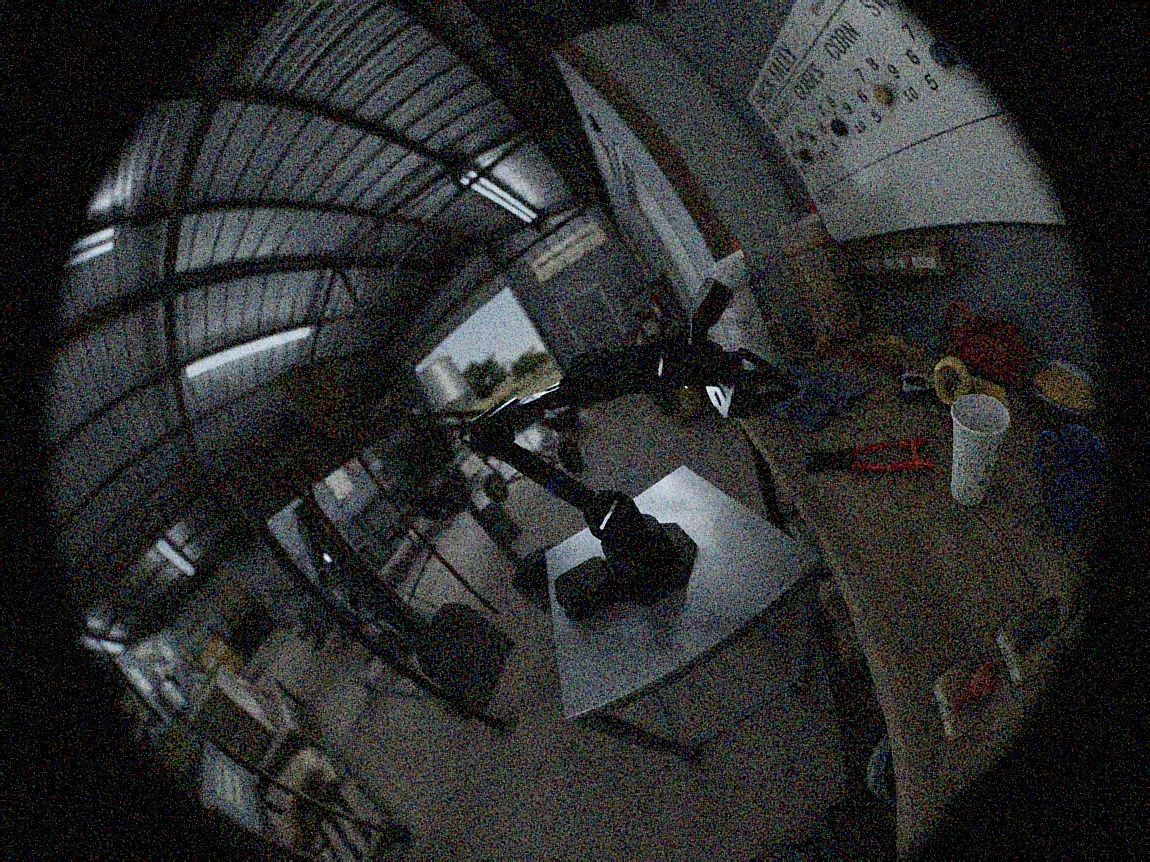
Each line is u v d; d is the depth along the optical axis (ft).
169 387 3.892
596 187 9.823
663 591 1.457
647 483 7.353
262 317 7.726
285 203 4.188
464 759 2.545
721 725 1.628
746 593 1.172
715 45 0.912
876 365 1.339
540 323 17.990
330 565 3.650
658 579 1.554
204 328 4.797
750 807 0.910
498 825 1.414
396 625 3.862
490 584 6.921
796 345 2.436
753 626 1.071
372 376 21.615
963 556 0.326
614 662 1.224
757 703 1.630
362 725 3.443
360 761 2.445
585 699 1.088
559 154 8.821
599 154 4.512
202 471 7.201
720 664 2.650
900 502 0.678
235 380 8.029
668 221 3.502
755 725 1.739
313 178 4.180
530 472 1.711
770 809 0.777
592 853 0.931
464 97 4.158
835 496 0.948
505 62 3.274
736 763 1.456
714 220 2.461
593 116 2.787
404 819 1.331
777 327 1.886
